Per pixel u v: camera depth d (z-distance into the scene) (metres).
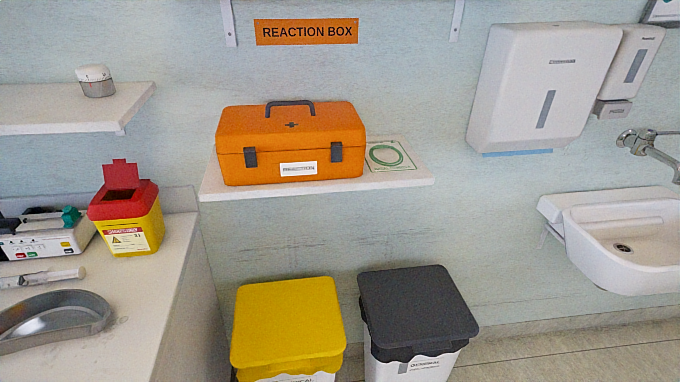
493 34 0.963
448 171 1.220
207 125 1.012
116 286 0.880
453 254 1.442
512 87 0.947
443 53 1.003
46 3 0.814
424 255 1.421
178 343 0.897
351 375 1.633
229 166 0.811
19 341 0.725
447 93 1.068
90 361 0.721
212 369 1.219
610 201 1.294
